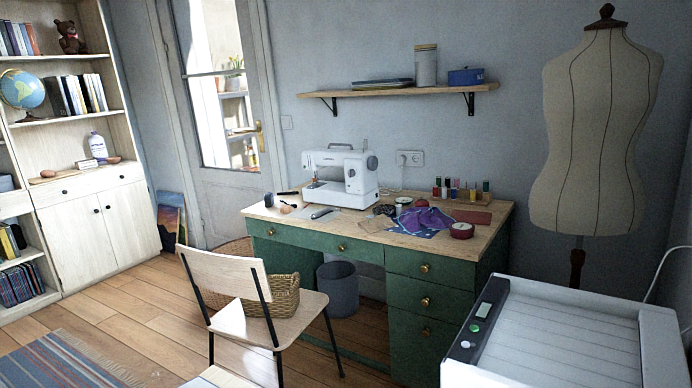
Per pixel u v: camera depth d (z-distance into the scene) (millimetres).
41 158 2821
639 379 668
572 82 1200
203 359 2066
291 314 1576
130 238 3088
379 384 1806
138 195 3103
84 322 2485
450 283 1445
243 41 2428
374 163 1800
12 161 2438
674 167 1454
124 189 3007
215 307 2440
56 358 2163
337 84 2148
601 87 1164
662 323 755
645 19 1373
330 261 2596
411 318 1598
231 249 2831
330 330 1755
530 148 1707
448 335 1522
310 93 2048
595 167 1253
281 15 2213
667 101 1408
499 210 1707
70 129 2952
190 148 3067
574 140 1253
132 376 1988
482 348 754
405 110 1975
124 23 3044
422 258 1479
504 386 642
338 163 1844
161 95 3065
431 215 1674
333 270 2455
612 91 1159
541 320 835
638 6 1373
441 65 1808
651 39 1380
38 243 2652
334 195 1891
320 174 2413
